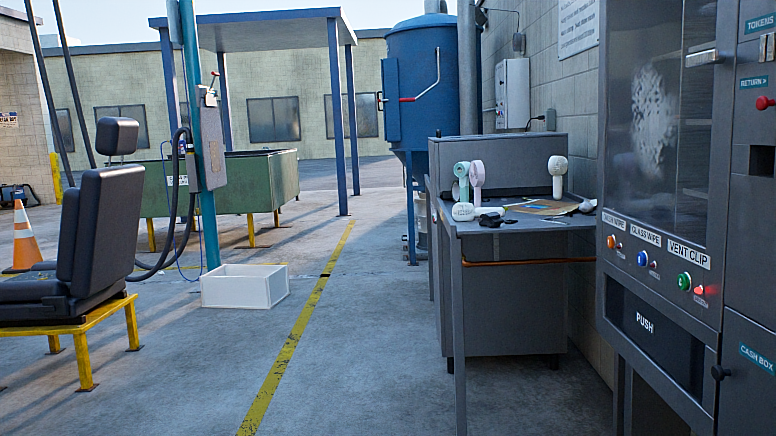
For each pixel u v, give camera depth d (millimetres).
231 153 6879
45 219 8731
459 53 4124
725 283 957
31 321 2620
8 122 10750
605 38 1451
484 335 2532
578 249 2732
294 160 6726
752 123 863
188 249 5811
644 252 1265
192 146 3965
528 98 3590
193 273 4774
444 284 2496
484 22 5061
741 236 905
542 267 2470
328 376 2639
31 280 2616
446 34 4331
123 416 2357
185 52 3989
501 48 4500
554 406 2257
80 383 2621
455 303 1805
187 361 2902
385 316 3437
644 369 1305
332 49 7181
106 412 2400
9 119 10740
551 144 2377
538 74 3354
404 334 3123
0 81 10626
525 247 2456
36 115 10716
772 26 807
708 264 1003
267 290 3679
